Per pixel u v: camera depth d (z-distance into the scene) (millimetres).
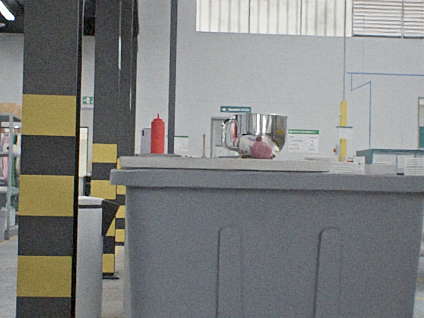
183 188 1342
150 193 1338
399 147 14233
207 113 13963
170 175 1312
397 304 1381
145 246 1344
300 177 1330
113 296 5044
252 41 14065
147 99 13883
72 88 2750
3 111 10266
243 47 14049
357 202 1367
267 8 14295
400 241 1377
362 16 14327
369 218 1370
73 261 2921
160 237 1342
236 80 14022
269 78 14072
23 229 2722
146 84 13889
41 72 2742
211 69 13991
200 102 13959
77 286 3854
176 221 1343
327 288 1365
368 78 14221
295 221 1360
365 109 14201
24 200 2725
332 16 14390
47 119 2739
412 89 14283
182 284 1349
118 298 4961
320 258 1361
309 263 1365
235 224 1352
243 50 14047
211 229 1349
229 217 1350
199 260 1349
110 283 5698
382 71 14246
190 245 1347
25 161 2729
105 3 6051
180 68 13946
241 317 1355
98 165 6013
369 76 14224
